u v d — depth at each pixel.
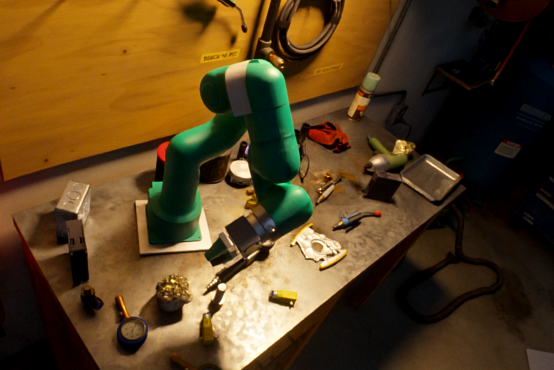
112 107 0.932
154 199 0.960
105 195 1.038
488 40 2.646
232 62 1.105
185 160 0.826
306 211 0.709
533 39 2.272
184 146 0.818
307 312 0.948
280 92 0.635
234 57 1.097
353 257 1.120
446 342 2.116
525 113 2.480
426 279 2.416
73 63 0.793
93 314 0.806
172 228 0.939
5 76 0.706
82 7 0.728
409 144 1.571
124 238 0.958
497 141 2.654
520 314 2.414
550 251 3.005
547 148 3.069
